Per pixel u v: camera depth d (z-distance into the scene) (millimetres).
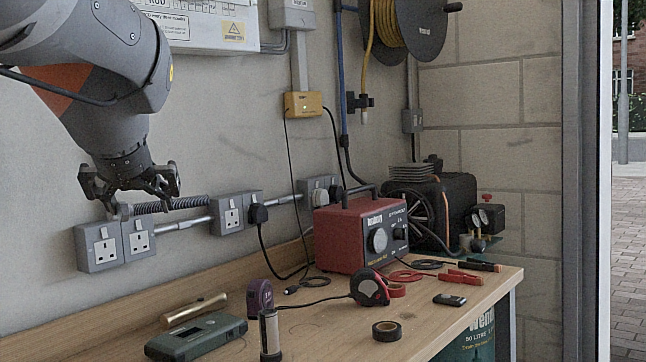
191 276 1188
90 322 1005
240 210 1284
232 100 1309
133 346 1005
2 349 886
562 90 1635
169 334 965
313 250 1523
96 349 1001
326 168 1613
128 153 706
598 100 1662
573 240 1674
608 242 1880
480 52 1881
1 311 913
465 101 1938
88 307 1035
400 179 1680
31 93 940
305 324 1062
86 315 998
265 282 1121
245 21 1199
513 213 1887
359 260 1305
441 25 1765
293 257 1456
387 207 1386
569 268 1692
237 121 1324
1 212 908
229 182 1310
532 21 1762
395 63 1783
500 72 1848
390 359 893
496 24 1835
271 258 1387
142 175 784
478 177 1947
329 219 1345
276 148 1437
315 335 1007
